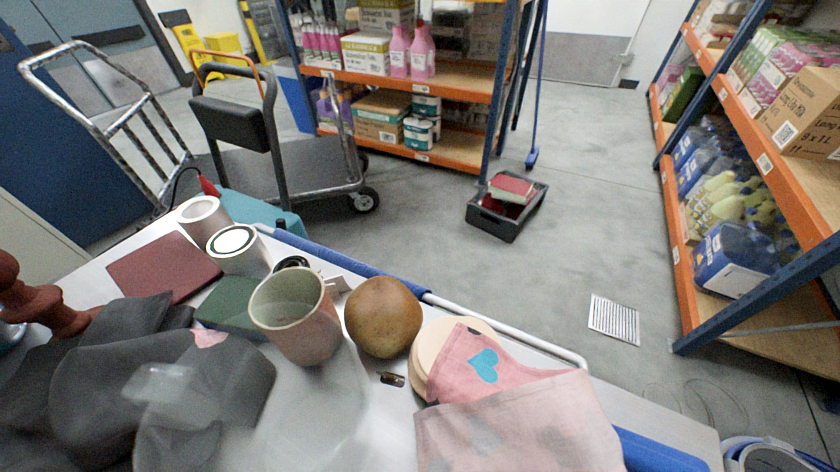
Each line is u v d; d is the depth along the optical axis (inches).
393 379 12.01
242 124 30.76
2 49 48.69
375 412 11.25
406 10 72.67
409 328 11.31
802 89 40.43
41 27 100.52
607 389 11.65
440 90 68.05
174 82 138.58
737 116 51.92
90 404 10.11
